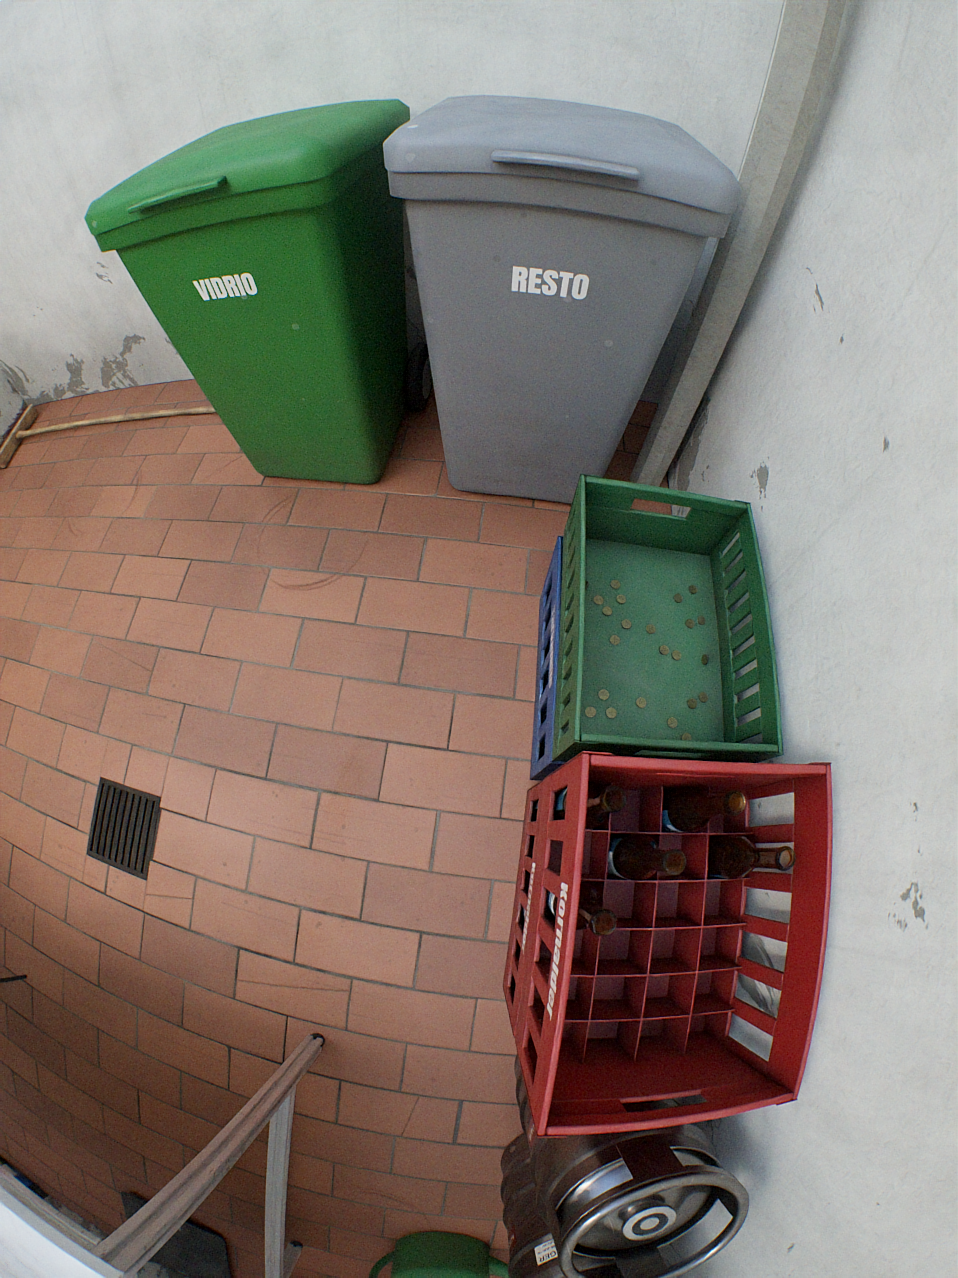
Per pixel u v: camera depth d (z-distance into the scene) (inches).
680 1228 10.33
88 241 33.58
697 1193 11.03
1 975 27.22
